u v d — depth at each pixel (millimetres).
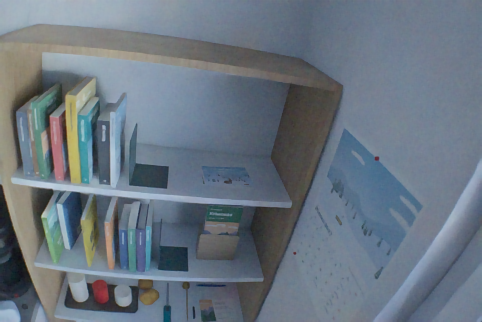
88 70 815
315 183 769
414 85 456
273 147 1031
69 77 814
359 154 594
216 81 896
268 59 763
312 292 702
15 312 740
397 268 445
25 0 681
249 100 941
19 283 865
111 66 823
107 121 653
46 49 522
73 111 620
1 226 738
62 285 1071
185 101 910
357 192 586
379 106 546
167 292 1168
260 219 1084
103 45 572
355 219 581
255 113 965
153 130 938
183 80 878
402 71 487
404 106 478
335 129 699
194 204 1099
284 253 907
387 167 506
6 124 617
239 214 929
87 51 541
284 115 959
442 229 374
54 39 564
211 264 984
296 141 848
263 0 825
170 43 712
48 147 683
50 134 688
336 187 667
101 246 942
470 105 345
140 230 810
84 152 675
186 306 1127
